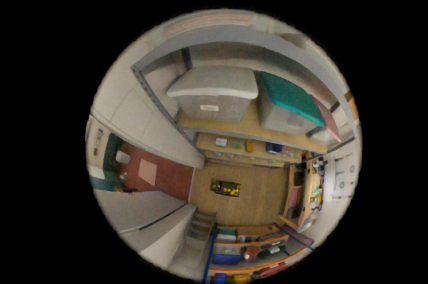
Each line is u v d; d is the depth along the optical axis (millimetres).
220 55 321
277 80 315
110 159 1247
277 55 222
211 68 347
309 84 280
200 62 373
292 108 233
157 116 416
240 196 1575
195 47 250
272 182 1648
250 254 433
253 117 495
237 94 255
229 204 1517
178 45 72
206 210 1463
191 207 1312
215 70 331
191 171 1768
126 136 212
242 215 1410
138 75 109
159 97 378
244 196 1572
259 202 1503
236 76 298
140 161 1813
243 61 344
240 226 1259
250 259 360
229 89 248
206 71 330
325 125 232
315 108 258
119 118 150
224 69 335
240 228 1209
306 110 239
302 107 243
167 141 575
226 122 481
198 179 1709
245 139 932
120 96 113
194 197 1565
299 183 1315
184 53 278
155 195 1180
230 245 660
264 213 1389
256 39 58
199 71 336
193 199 1547
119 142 1859
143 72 170
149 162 1804
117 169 1606
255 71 396
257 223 1301
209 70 334
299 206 1081
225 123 478
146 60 74
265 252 436
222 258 391
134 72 87
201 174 1748
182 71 433
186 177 1718
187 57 318
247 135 458
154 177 1667
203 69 346
